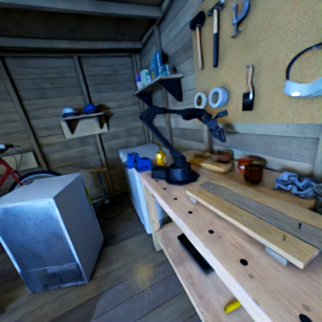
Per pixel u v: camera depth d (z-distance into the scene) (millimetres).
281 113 710
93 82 2187
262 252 408
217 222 533
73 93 2128
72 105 2157
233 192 626
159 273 1281
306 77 606
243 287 340
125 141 2563
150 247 1543
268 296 321
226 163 1024
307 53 589
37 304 1212
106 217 2126
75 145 2292
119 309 1089
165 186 844
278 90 699
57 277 1247
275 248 382
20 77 1890
